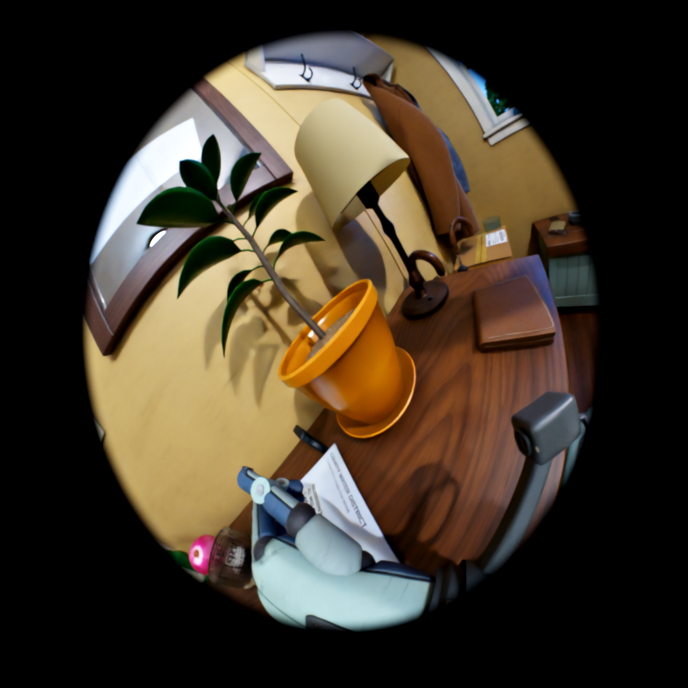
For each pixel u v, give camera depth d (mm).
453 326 200
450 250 665
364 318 116
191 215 104
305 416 284
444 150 347
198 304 188
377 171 142
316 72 239
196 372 186
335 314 246
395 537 77
